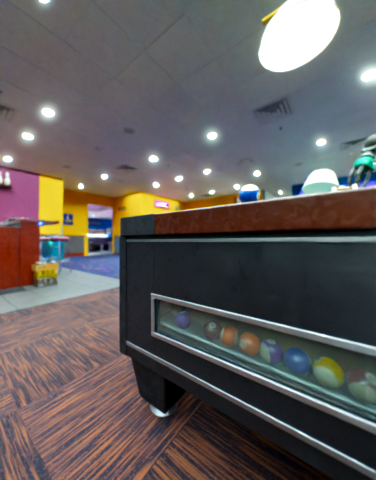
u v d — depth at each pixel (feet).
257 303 1.558
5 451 2.157
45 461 2.055
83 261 21.031
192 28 6.602
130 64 7.936
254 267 1.577
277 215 1.416
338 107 10.697
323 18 3.054
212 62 7.887
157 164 18.605
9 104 10.193
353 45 7.245
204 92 9.498
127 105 10.364
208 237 1.849
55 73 8.326
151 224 2.248
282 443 1.431
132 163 18.290
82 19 6.297
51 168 19.350
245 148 15.472
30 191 20.164
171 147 15.171
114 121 11.758
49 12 6.093
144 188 27.349
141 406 2.719
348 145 15.127
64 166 18.798
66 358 3.838
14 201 19.129
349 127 12.663
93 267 16.400
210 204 34.265
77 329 5.076
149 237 2.363
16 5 5.923
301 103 10.353
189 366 1.963
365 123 12.234
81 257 25.838
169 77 8.593
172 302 2.104
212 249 1.820
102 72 8.304
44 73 8.344
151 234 2.249
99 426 2.434
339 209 1.197
